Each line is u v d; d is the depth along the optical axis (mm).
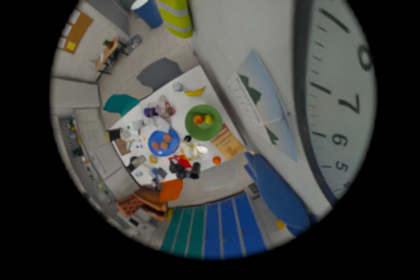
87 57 829
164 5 307
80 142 581
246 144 1499
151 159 758
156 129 792
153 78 938
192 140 790
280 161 334
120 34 1197
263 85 209
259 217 740
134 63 1554
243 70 270
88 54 812
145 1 887
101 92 1534
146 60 1555
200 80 807
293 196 205
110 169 974
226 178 784
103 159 953
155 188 1334
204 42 581
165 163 780
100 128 1291
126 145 780
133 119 794
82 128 752
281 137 226
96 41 810
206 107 735
